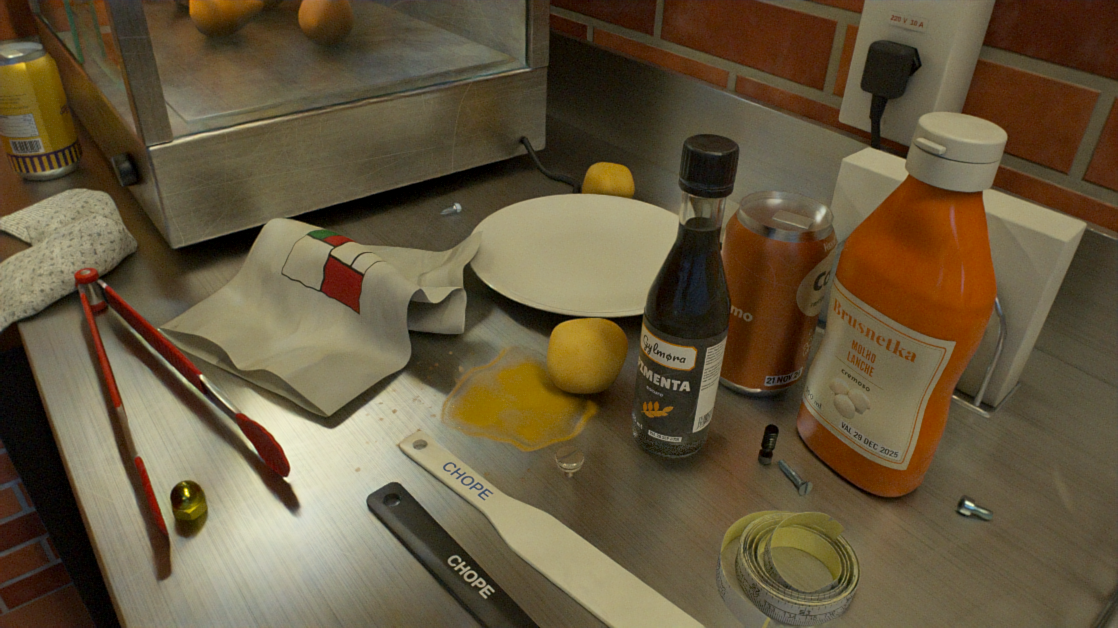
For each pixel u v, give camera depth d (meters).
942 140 0.340
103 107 0.671
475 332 0.555
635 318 0.577
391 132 0.690
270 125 0.617
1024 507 0.429
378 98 0.670
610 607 0.364
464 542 0.398
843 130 0.643
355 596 0.369
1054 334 0.547
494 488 0.425
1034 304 0.453
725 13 0.702
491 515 0.409
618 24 0.814
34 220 0.611
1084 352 0.534
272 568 0.380
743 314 0.469
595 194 0.706
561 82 0.899
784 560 0.395
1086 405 0.507
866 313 0.395
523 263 0.626
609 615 0.360
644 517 0.417
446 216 0.705
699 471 0.447
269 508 0.412
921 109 0.537
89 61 0.745
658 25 0.771
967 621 0.366
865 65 0.539
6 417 0.611
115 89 0.674
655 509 0.422
